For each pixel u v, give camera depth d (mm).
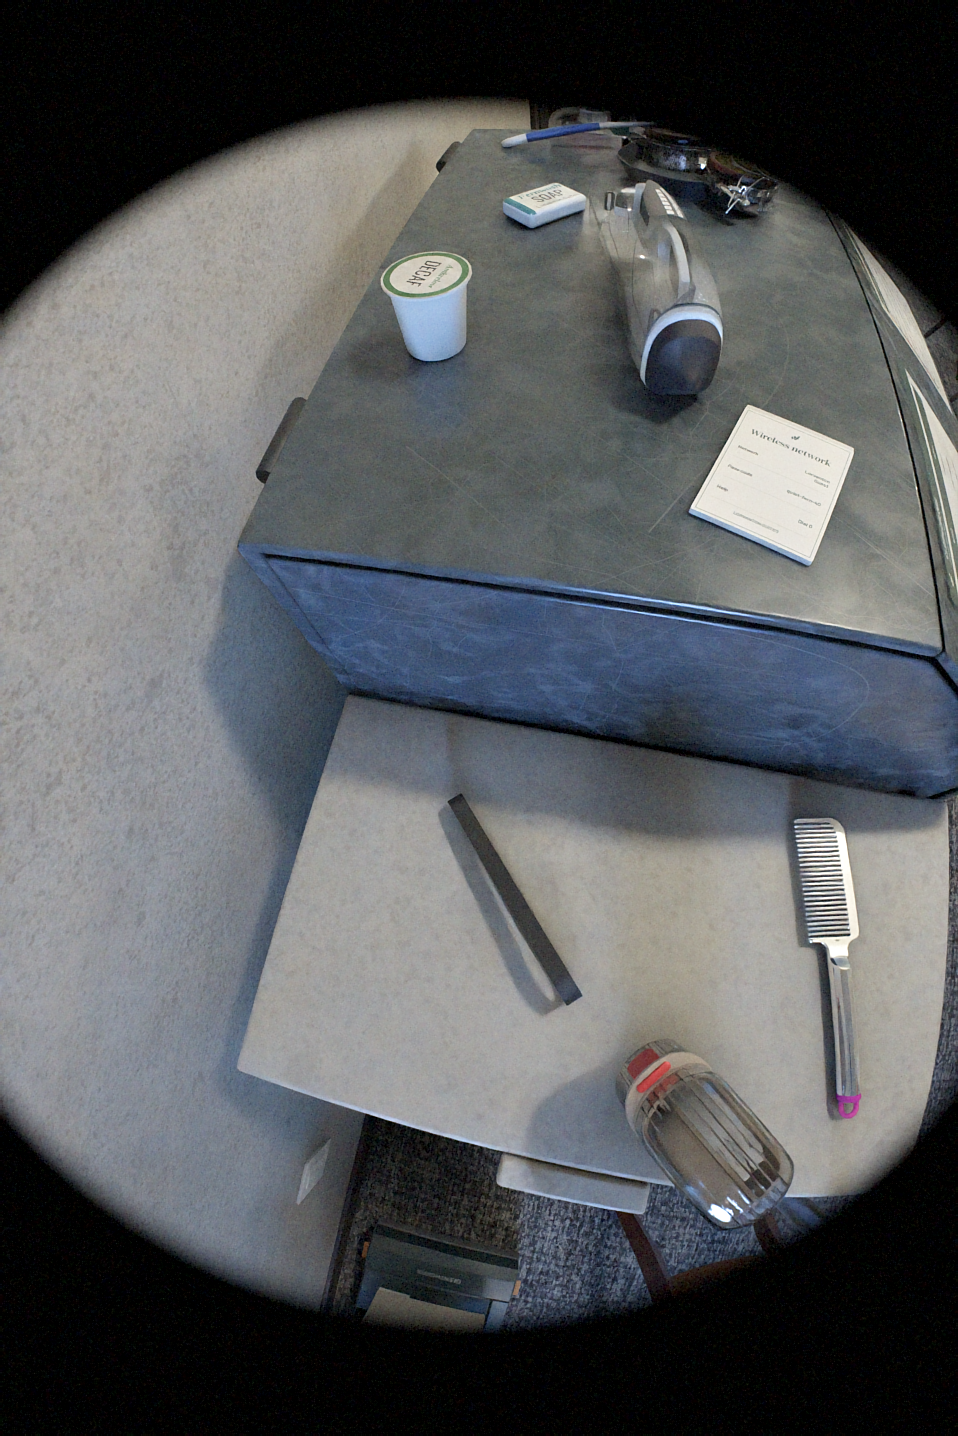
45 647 241
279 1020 363
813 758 369
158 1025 370
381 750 427
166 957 372
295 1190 722
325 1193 888
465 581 265
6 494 204
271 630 445
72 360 217
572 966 361
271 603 438
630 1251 1038
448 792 410
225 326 312
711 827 385
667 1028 341
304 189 342
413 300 266
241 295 317
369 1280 977
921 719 280
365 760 425
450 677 378
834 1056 323
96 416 240
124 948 327
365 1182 1141
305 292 385
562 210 352
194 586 342
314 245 378
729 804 389
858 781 391
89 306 215
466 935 374
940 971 333
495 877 360
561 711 393
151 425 276
